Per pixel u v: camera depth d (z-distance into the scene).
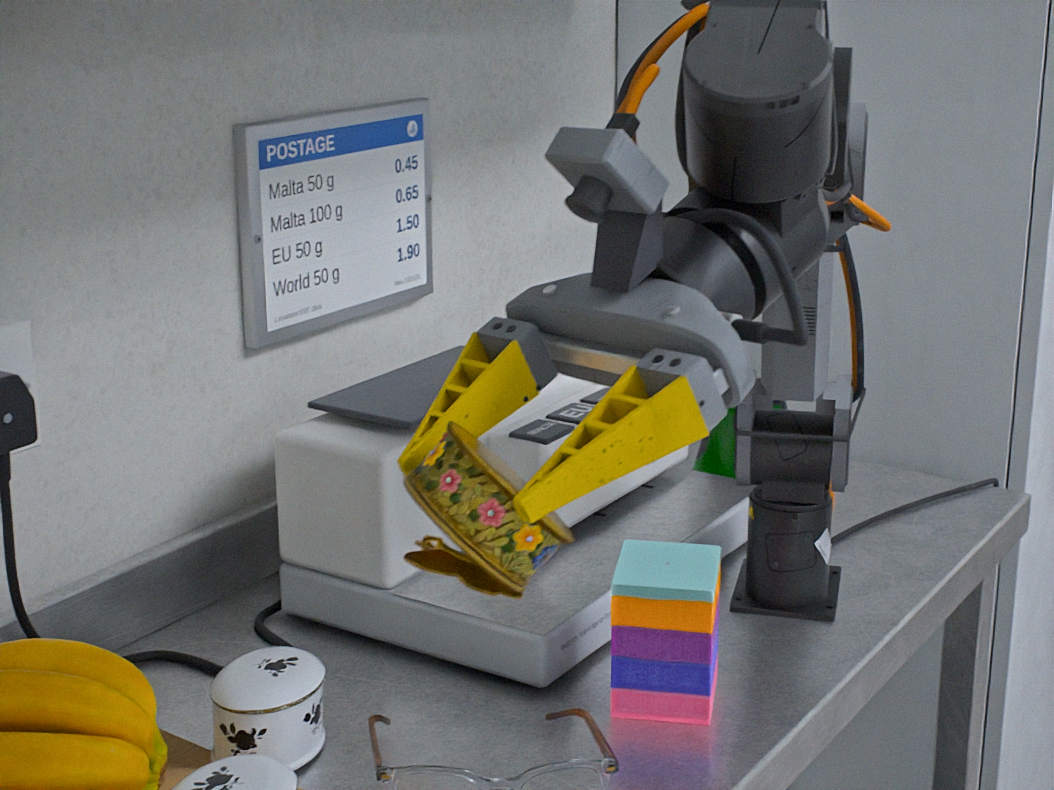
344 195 1.303
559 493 0.581
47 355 1.084
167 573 1.188
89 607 1.126
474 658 1.113
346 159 1.298
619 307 0.631
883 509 1.435
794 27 0.637
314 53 1.266
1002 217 1.481
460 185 1.464
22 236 1.051
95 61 1.080
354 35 1.304
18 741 0.879
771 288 0.661
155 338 1.168
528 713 1.066
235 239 1.223
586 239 1.672
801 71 0.617
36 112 1.045
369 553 1.144
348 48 1.300
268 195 1.225
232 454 1.258
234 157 1.208
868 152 1.536
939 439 1.568
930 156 1.504
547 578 1.170
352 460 1.131
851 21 1.514
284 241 1.249
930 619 1.262
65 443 1.110
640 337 0.623
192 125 1.166
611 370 0.642
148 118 1.128
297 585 1.192
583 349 0.648
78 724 0.909
